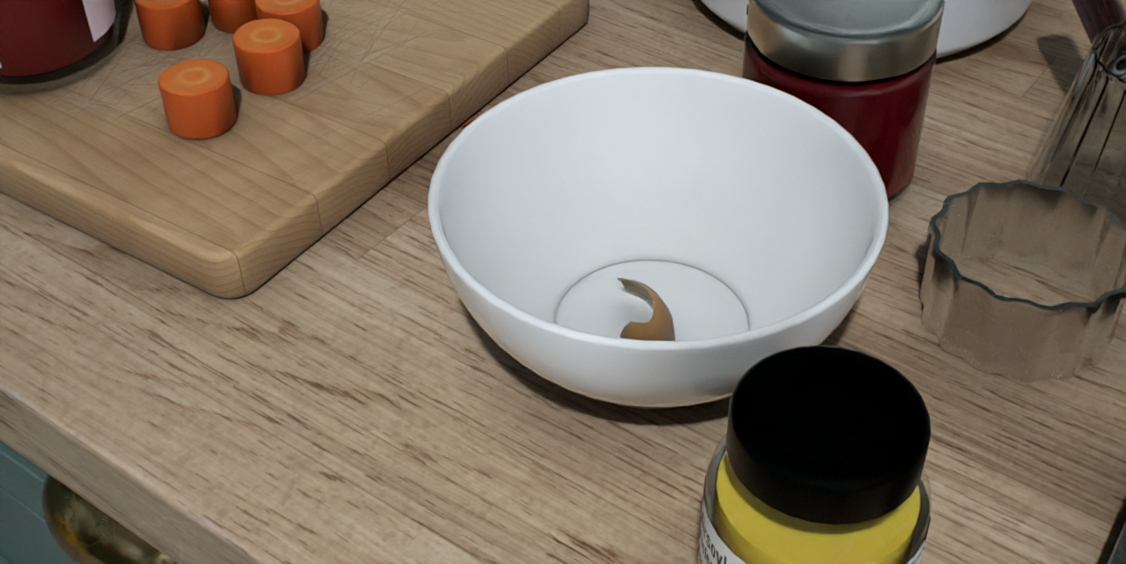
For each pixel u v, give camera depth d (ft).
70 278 1.744
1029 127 1.955
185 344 1.649
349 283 1.727
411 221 1.818
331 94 1.917
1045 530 1.418
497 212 1.632
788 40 1.659
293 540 1.426
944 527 1.423
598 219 1.705
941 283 1.593
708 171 1.700
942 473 1.478
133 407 1.573
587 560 1.400
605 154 1.706
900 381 1.187
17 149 1.831
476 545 1.417
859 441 1.138
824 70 1.657
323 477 1.489
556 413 1.554
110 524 1.876
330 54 1.996
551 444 1.519
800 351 1.217
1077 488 1.459
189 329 1.669
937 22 1.668
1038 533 1.415
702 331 1.612
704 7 2.219
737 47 2.127
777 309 1.594
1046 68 2.068
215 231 1.694
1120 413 1.539
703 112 1.683
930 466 1.486
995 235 1.715
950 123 1.965
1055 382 1.577
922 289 1.673
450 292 1.711
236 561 1.445
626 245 1.704
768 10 1.675
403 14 2.077
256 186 1.761
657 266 1.701
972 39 2.038
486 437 1.528
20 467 2.160
